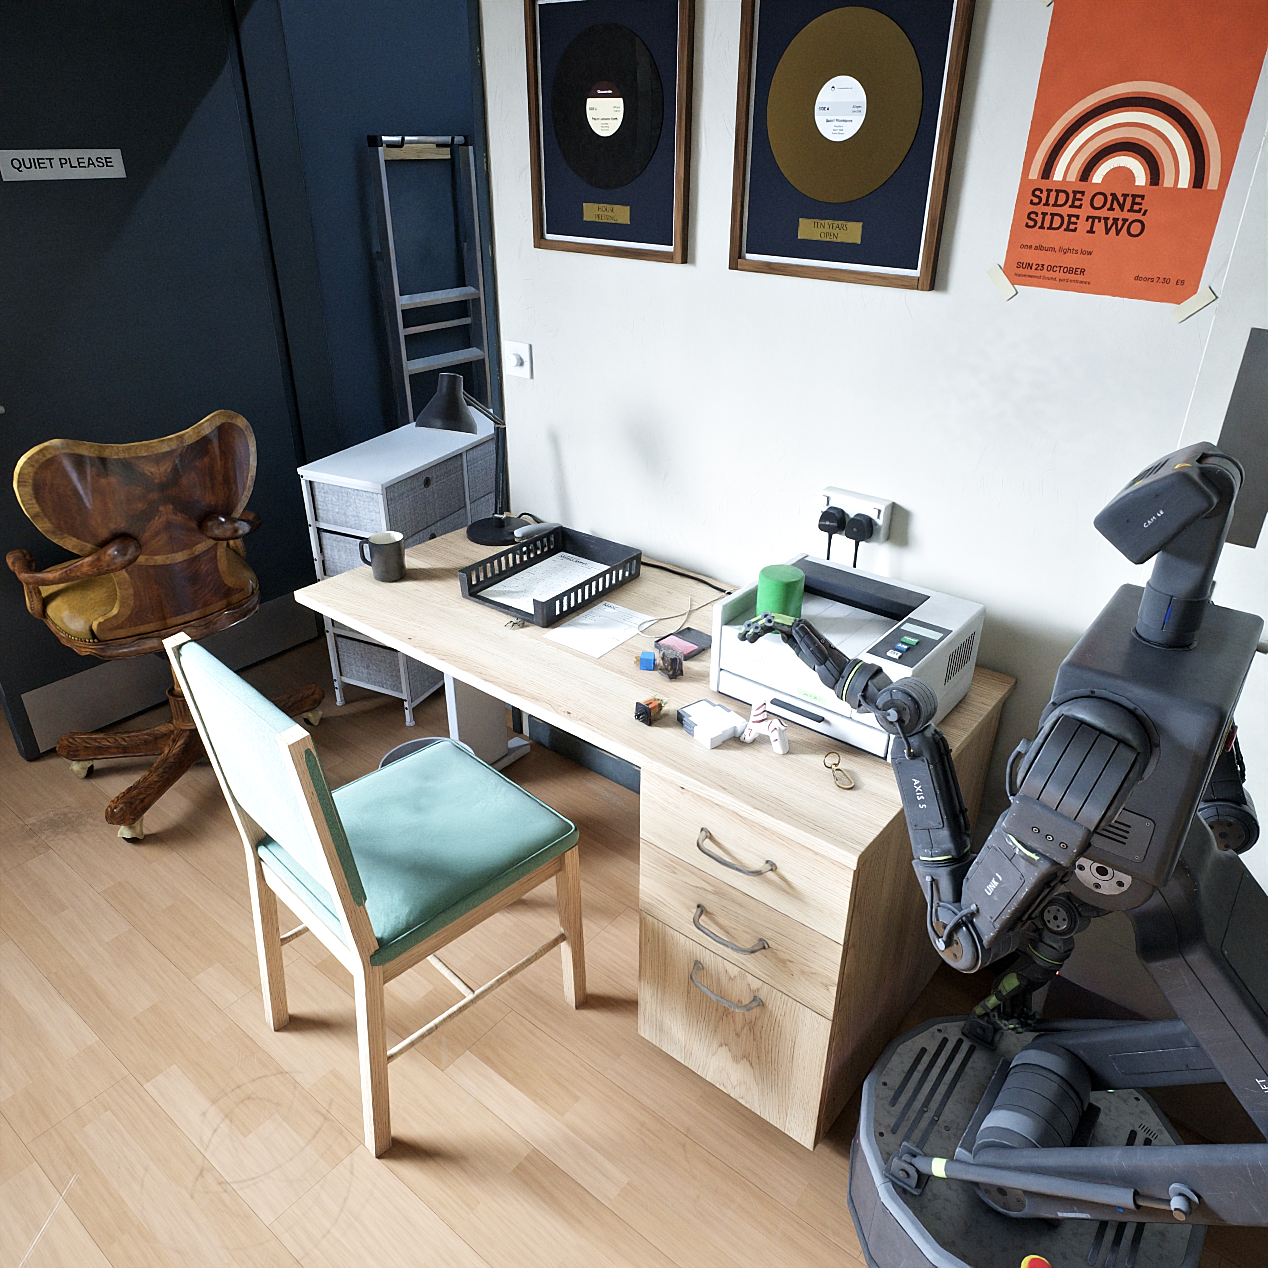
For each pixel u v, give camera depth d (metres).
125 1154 1.744
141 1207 1.659
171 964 2.138
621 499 2.346
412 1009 2.037
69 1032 1.976
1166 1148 1.212
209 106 2.646
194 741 2.682
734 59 1.767
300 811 1.421
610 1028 1.999
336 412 3.324
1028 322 1.613
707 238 1.937
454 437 3.015
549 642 1.944
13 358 2.457
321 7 2.967
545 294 2.260
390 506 2.682
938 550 1.867
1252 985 1.114
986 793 1.999
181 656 1.554
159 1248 1.599
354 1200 1.674
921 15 1.535
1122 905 1.129
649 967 1.841
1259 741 1.474
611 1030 1.995
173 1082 1.876
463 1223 1.641
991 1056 1.658
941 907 1.198
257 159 2.850
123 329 2.644
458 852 1.762
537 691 1.775
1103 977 1.799
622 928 2.249
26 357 2.479
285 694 2.907
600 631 1.984
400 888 1.666
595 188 2.047
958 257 1.646
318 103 3.050
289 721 1.360
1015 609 1.812
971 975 2.135
